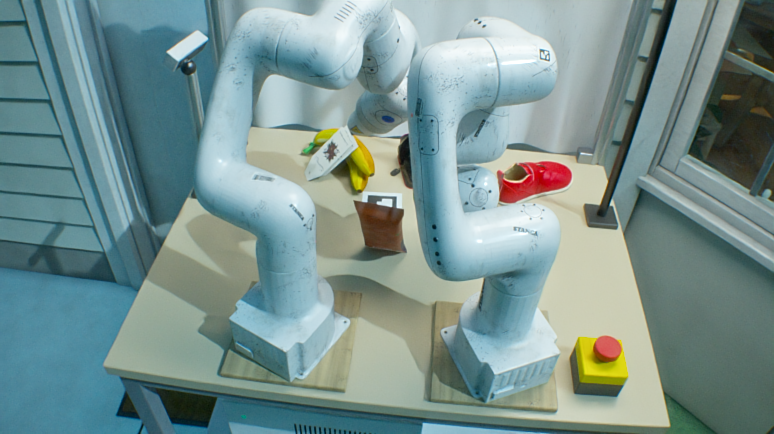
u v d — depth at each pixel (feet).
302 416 3.701
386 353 2.938
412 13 3.730
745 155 8.851
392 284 3.283
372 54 2.523
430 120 2.052
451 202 2.123
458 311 3.104
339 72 2.226
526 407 2.684
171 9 4.693
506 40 2.105
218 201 2.417
